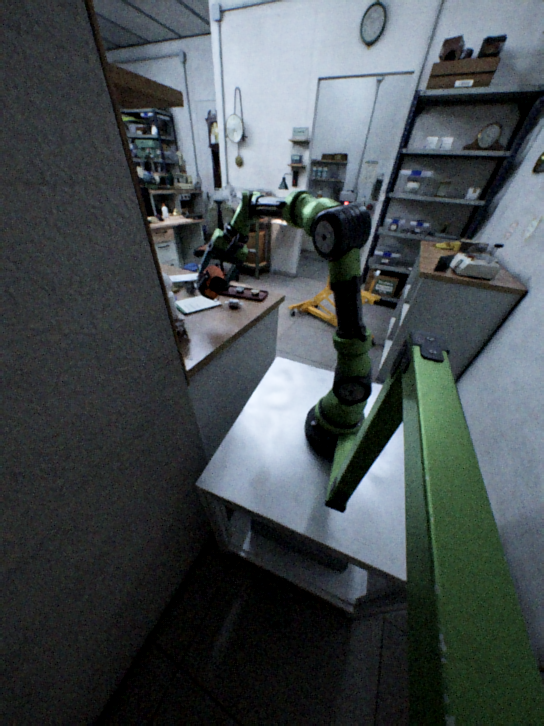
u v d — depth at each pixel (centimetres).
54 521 34.4
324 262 459.2
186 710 69.3
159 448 50.6
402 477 58.7
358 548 46.8
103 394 34.6
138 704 69.6
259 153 302.6
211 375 71.3
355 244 37.2
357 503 53.3
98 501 40.5
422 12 194.5
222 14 247.0
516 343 114.3
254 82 266.0
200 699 70.8
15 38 18.1
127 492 46.2
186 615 84.1
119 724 66.9
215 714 69.0
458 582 8.5
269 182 316.3
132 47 368.7
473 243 186.6
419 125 229.5
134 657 74.5
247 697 71.6
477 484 11.3
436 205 256.0
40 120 20.6
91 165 24.7
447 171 238.3
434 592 8.4
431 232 270.6
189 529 79.5
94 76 22.6
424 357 19.5
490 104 203.9
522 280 129.3
